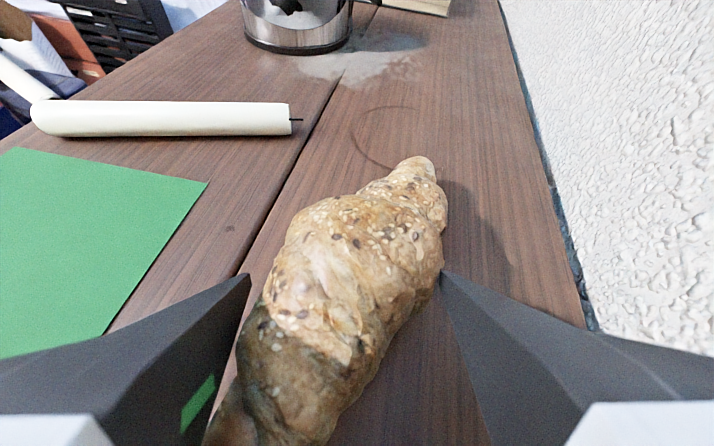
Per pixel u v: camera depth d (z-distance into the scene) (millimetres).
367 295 81
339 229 87
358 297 80
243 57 248
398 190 110
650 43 150
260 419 70
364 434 95
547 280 136
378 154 183
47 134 171
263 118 170
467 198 165
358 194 117
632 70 158
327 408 76
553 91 236
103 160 162
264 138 184
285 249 94
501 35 327
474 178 176
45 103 156
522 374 54
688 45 129
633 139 147
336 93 224
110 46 1190
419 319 120
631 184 142
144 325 61
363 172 172
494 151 194
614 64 173
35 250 125
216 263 129
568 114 208
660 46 144
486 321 68
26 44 1207
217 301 74
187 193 151
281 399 69
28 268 120
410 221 93
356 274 80
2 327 106
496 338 63
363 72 247
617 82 167
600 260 150
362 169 174
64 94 1166
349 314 79
